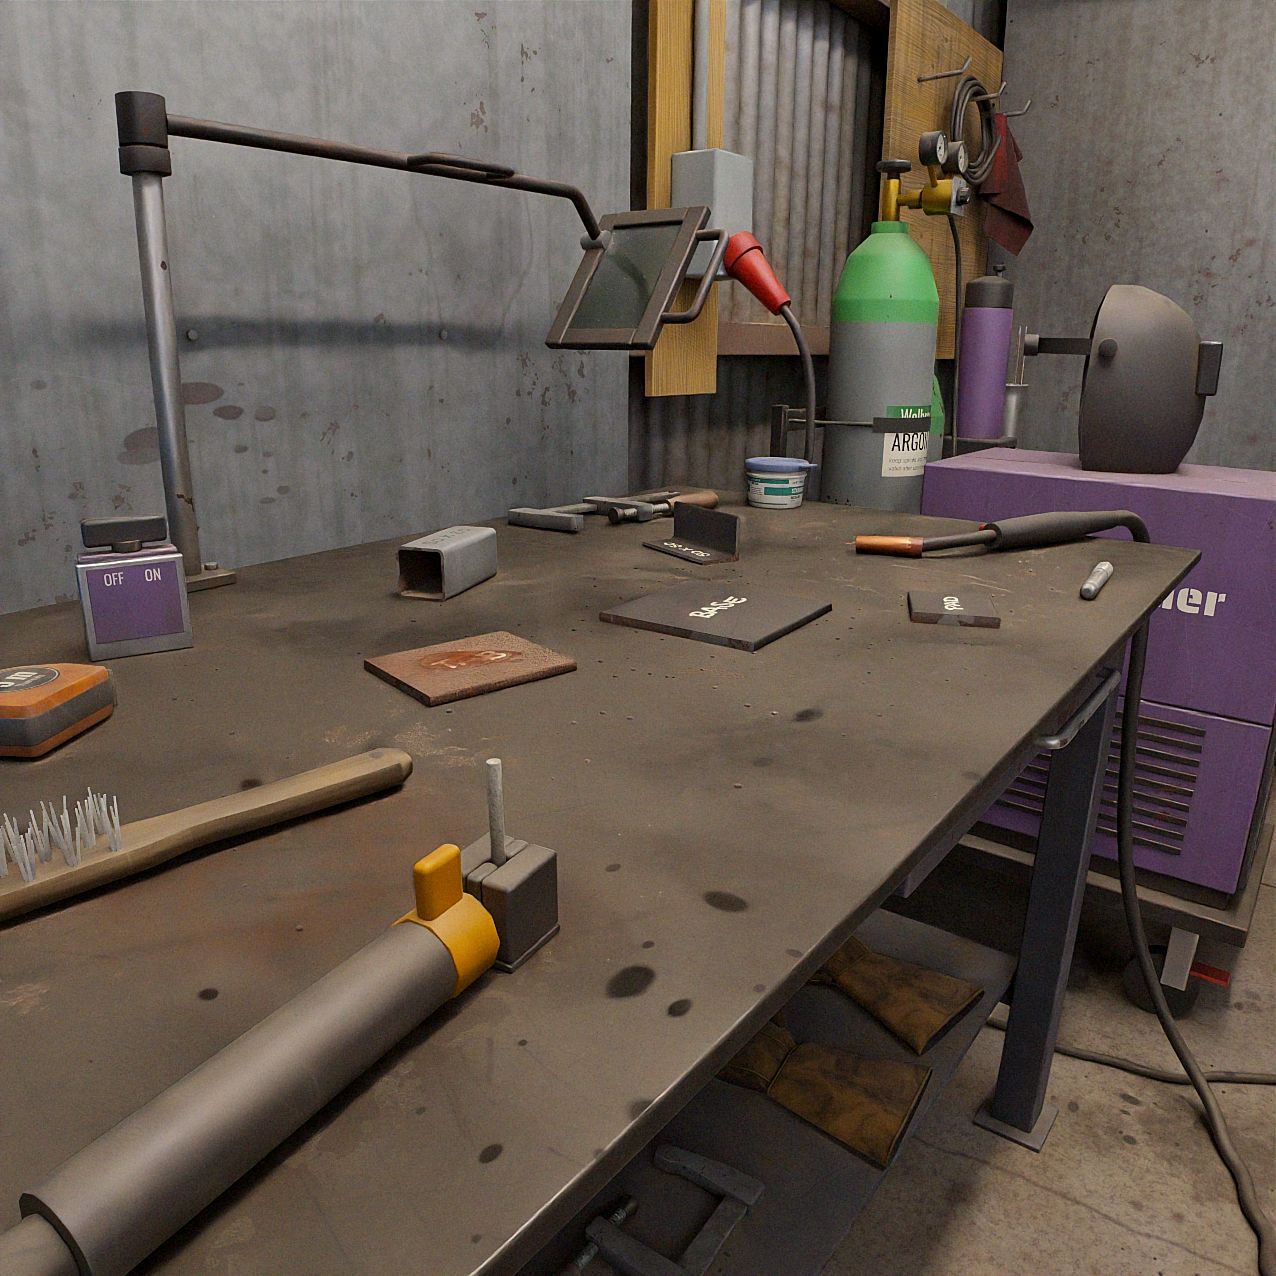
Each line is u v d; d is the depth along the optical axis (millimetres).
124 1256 229
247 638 779
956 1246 1193
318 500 1187
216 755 559
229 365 1061
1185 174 2506
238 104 1008
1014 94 2718
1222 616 1415
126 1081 308
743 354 1911
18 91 841
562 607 879
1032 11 2635
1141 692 1512
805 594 933
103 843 419
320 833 472
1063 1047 1529
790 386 2295
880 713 635
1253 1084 1455
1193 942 1547
